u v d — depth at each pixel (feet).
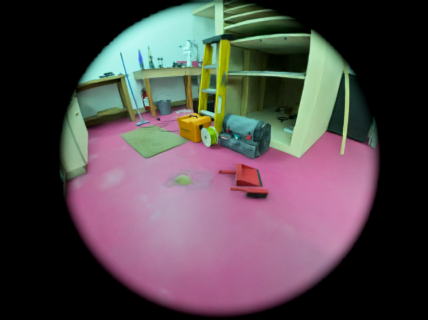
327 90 4.041
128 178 3.734
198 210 2.865
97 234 2.293
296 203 2.956
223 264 1.997
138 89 9.340
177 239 2.338
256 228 2.504
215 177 3.750
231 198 3.127
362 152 4.816
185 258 2.069
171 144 5.420
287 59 8.268
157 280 1.769
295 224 2.529
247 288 1.703
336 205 2.829
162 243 2.266
